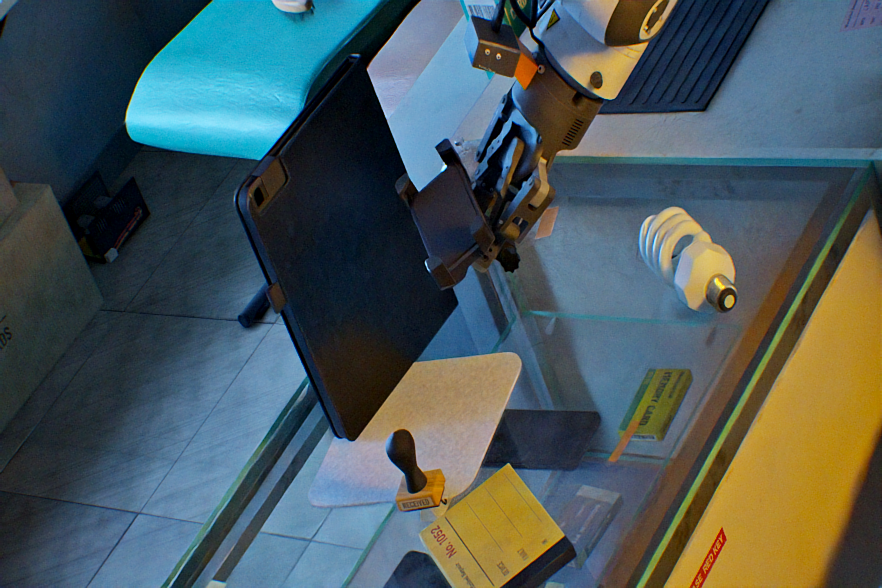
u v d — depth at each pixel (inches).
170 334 189.51
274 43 169.70
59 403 189.51
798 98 99.65
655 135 102.48
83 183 209.41
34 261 191.76
